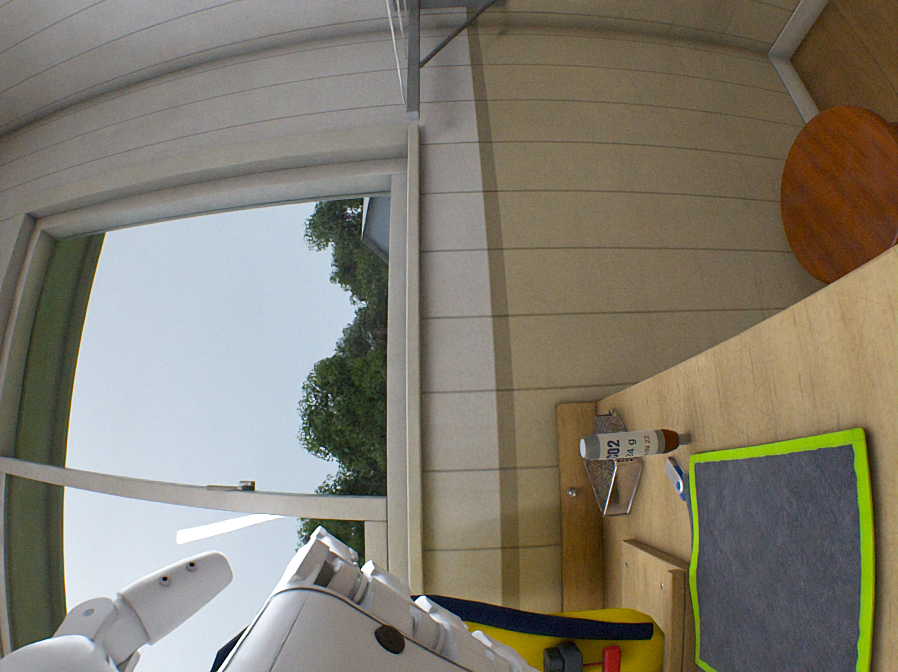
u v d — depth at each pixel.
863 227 0.476
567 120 0.897
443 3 0.934
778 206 0.810
